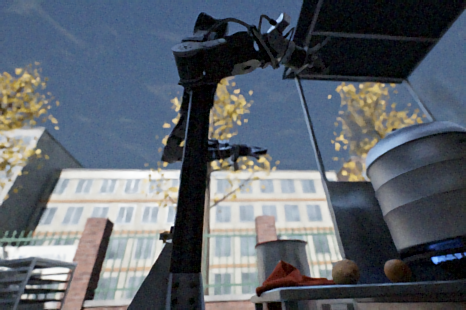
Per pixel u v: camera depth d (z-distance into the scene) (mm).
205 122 662
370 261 946
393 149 780
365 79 1729
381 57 1576
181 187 522
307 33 1410
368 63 1612
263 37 575
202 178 552
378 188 816
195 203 513
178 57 484
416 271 938
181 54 476
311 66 609
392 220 751
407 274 485
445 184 642
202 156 597
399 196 724
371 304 778
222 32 633
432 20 1377
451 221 602
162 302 397
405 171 727
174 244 453
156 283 409
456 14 1339
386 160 796
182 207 507
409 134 754
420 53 1562
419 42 1494
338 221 1031
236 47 524
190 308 401
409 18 1362
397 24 1389
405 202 699
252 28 533
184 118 863
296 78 1609
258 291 544
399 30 1421
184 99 865
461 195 613
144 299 391
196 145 598
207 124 650
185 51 473
